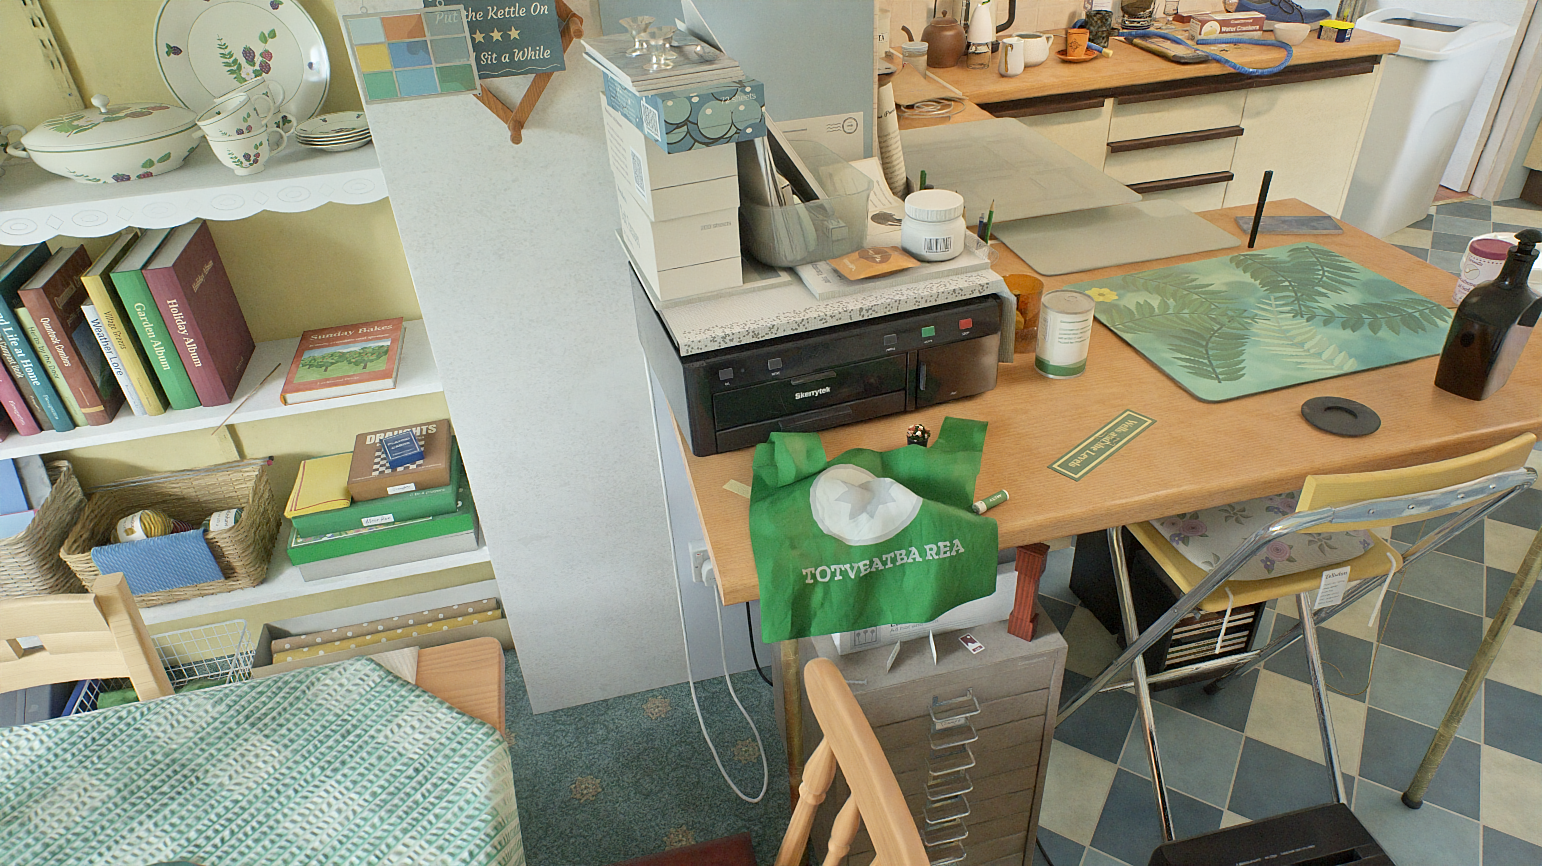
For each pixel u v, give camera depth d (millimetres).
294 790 1048
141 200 1440
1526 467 1219
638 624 2022
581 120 1453
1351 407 1294
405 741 1093
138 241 1667
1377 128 3689
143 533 1879
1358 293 1567
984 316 1298
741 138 1106
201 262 1686
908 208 1312
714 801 1890
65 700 2052
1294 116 3028
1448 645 2129
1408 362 1396
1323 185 3194
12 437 1644
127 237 1684
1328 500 1165
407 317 1952
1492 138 4120
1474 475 1183
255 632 2273
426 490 1898
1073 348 1376
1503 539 2404
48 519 1807
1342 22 2956
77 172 1459
